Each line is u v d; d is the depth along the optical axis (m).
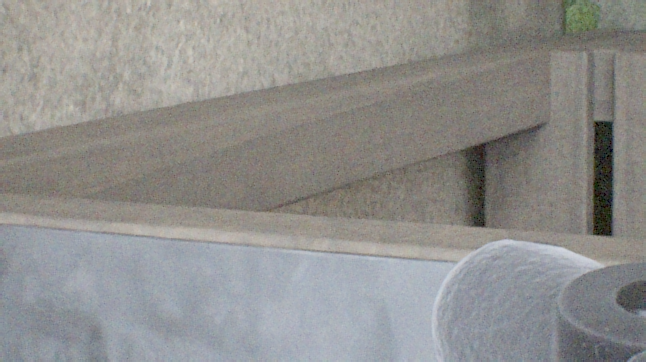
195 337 0.348
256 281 0.339
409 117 0.799
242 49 0.779
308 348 0.335
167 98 0.723
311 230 0.344
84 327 0.361
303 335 0.335
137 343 0.355
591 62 0.976
